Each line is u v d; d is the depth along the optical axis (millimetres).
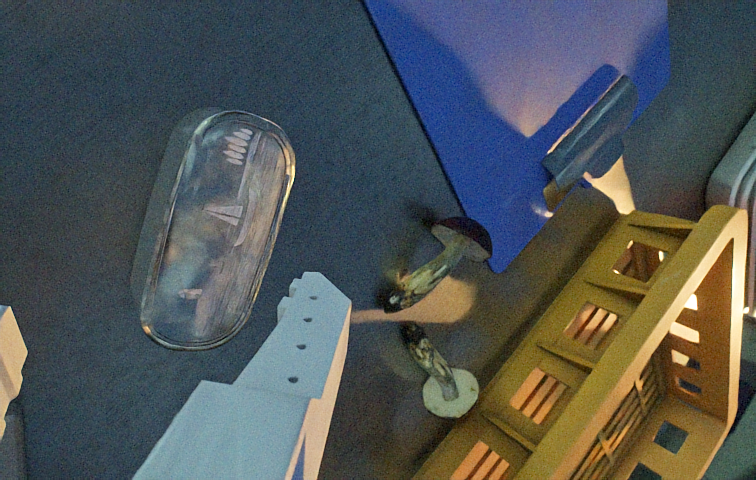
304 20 167
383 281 230
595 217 342
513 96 243
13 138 129
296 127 178
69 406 159
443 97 214
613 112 290
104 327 158
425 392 270
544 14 238
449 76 212
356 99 190
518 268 300
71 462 165
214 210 140
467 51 214
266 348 88
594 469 508
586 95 283
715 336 409
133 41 138
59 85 131
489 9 215
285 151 148
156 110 148
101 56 135
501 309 302
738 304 374
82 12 129
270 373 81
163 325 141
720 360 432
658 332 274
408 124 210
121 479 178
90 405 163
